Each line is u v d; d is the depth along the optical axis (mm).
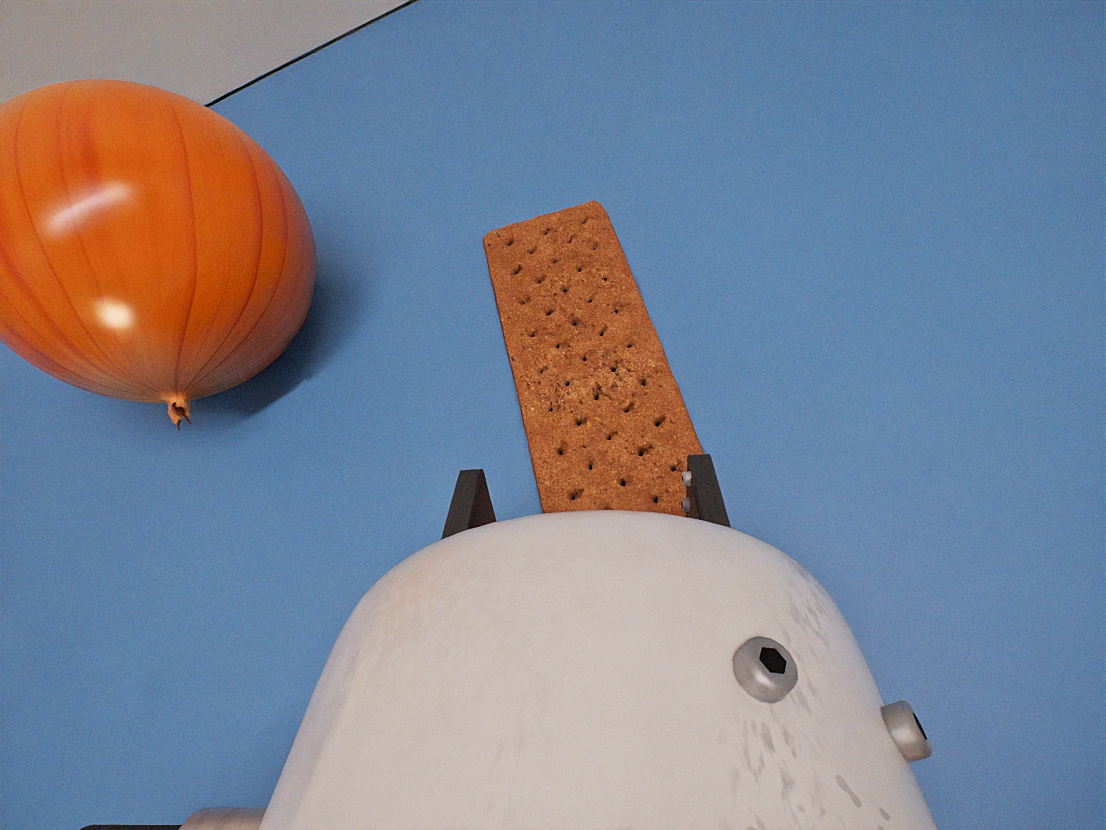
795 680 53
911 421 138
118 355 125
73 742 131
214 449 165
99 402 181
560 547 67
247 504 154
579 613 59
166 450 167
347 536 145
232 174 131
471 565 68
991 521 124
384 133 226
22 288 114
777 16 225
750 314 159
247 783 121
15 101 118
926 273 157
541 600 61
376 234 198
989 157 174
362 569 140
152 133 121
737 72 212
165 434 170
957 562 121
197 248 124
